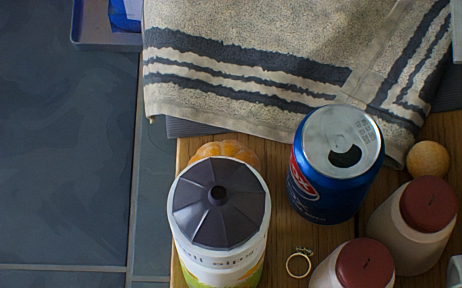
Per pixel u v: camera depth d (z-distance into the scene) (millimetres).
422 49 821
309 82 815
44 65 1807
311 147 680
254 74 816
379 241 671
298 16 824
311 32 820
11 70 1804
